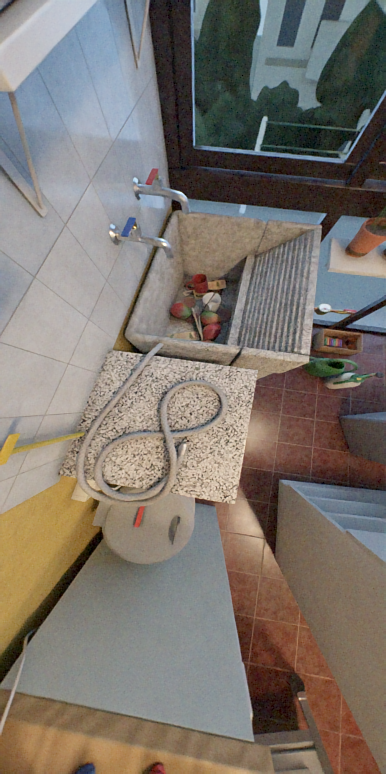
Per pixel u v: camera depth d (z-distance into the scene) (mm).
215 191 698
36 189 250
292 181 637
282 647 1034
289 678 1001
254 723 957
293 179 640
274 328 685
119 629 509
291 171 628
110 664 441
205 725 376
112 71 344
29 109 239
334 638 668
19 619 474
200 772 334
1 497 333
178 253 887
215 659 477
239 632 1050
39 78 242
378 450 1081
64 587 673
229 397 523
